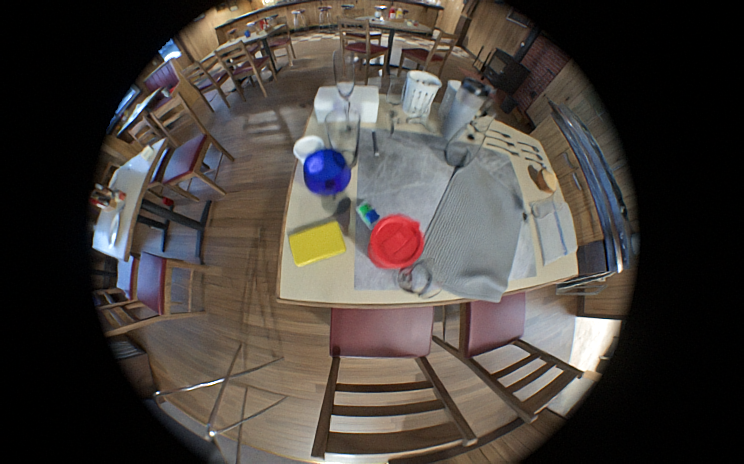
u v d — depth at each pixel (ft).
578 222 2.789
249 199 3.932
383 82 5.389
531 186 1.466
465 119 1.183
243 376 2.834
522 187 1.446
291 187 1.323
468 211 1.310
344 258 1.198
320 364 3.090
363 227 1.252
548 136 3.416
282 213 3.866
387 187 1.337
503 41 4.279
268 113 4.777
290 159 4.244
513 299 2.068
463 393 2.892
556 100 3.289
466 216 1.297
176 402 2.051
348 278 1.167
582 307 3.092
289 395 2.816
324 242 1.120
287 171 4.148
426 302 1.149
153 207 1.906
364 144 1.438
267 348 3.100
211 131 4.641
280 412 2.641
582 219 2.626
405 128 1.521
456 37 2.919
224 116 4.853
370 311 2.008
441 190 1.355
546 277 1.202
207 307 3.201
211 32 4.493
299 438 2.418
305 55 6.283
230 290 3.368
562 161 3.105
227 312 3.228
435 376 1.485
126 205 1.225
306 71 5.629
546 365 1.112
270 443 2.236
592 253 2.247
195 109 5.231
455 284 1.161
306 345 3.186
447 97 1.315
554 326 3.261
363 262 1.193
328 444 0.659
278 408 2.673
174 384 2.300
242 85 5.519
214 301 3.261
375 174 1.362
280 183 4.060
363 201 1.300
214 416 0.846
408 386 1.394
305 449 2.294
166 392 0.757
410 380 3.038
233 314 3.231
